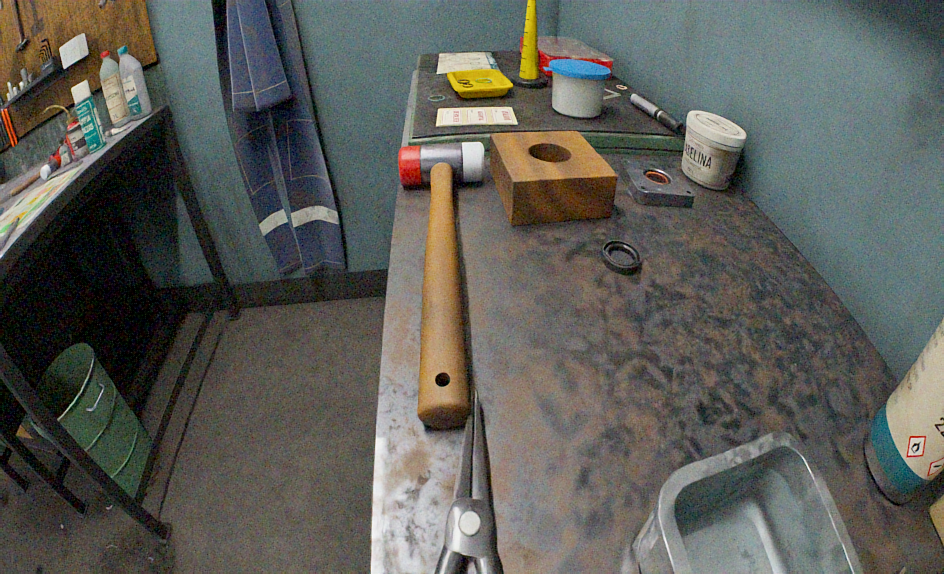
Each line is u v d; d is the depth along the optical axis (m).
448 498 0.187
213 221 1.350
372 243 1.514
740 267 0.317
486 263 0.323
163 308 1.559
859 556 0.123
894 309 0.211
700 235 0.354
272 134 1.187
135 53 0.882
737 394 0.220
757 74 0.369
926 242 0.170
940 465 0.102
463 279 0.309
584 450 0.203
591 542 0.166
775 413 0.205
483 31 1.104
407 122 0.614
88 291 1.293
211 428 1.172
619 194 0.409
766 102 0.364
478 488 0.180
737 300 0.285
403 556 0.164
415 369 0.247
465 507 0.172
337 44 1.069
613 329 0.267
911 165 0.178
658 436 0.205
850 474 0.161
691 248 0.337
